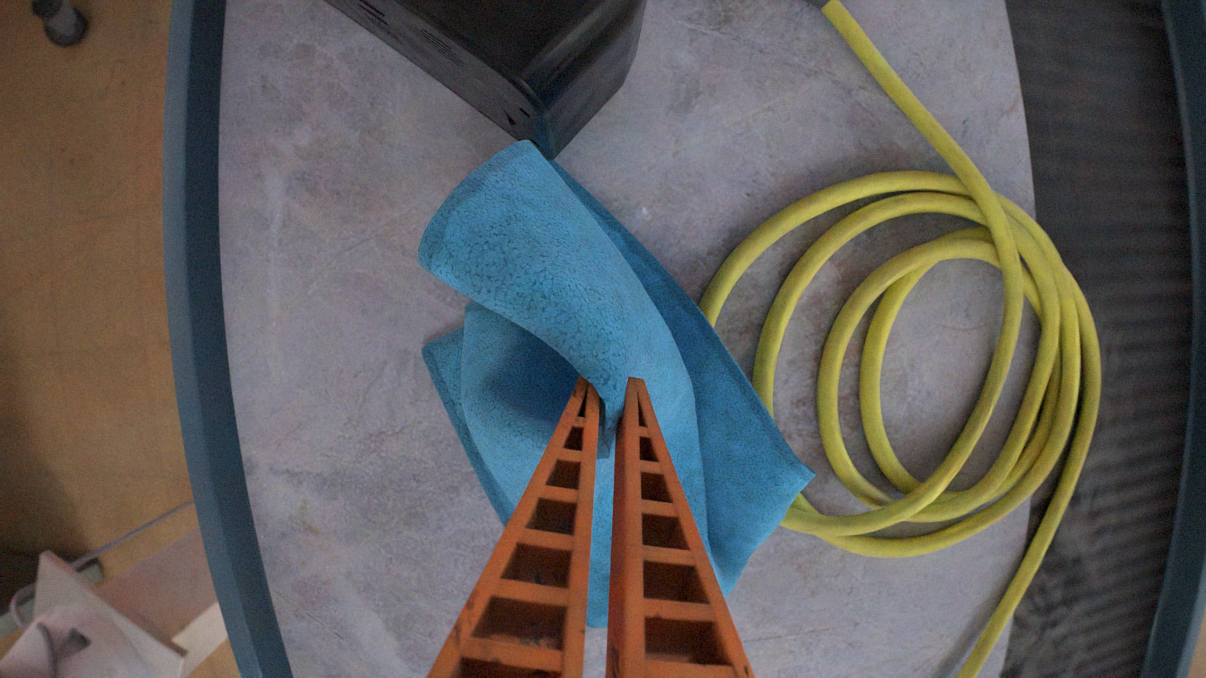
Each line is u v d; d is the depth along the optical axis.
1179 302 0.205
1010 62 0.194
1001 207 0.180
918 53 0.193
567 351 0.103
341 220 0.196
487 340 0.171
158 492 1.037
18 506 1.037
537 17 0.119
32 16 0.933
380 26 0.162
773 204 0.198
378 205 0.196
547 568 0.076
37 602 0.365
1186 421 0.210
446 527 0.207
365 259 0.198
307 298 0.199
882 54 0.194
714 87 0.194
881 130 0.196
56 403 1.017
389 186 0.196
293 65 0.191
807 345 0.203
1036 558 0.205
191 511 1.041
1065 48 0.194
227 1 0.187
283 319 0.199
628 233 0.195
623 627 0.064
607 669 0.069
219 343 0.196
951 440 0.207
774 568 0.210
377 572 0.208
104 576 1.054
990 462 0.208
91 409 1.019
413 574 0.208
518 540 0.073
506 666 0.057
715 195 0.198
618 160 0.196
